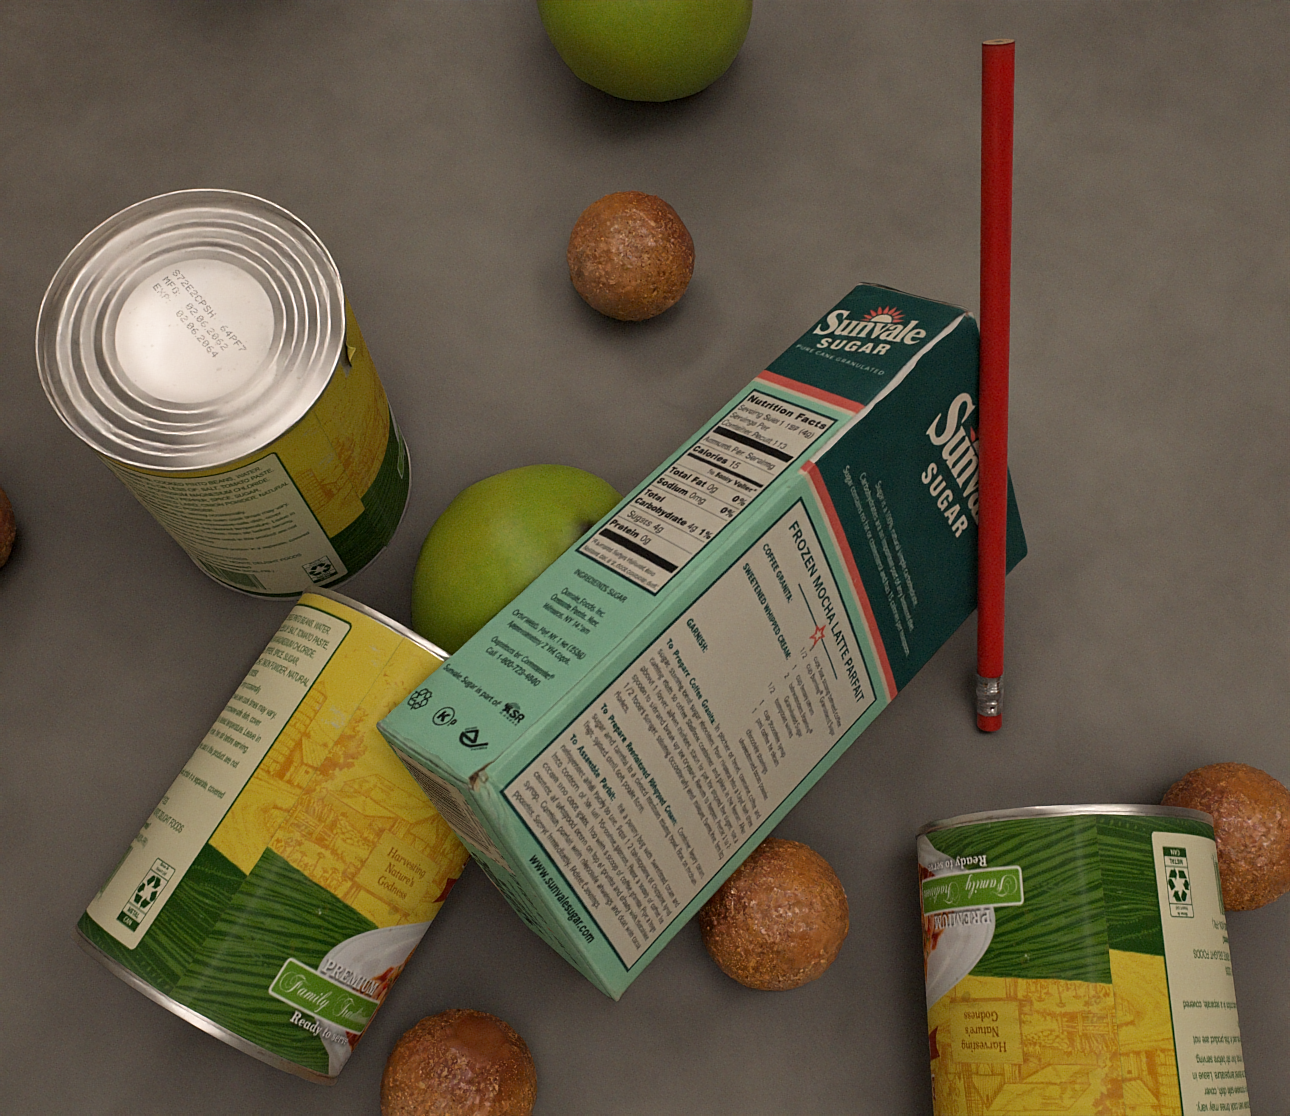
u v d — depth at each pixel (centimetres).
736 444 34.8
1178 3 50.1
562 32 43.8
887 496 35.7
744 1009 39.0
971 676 42.1
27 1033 38.5
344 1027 34.2
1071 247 46.9
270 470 34.3
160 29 49.1
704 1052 38.6
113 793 40.6
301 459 34.9
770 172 47.6
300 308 34.5
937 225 47.1
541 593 33.5
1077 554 43.4
